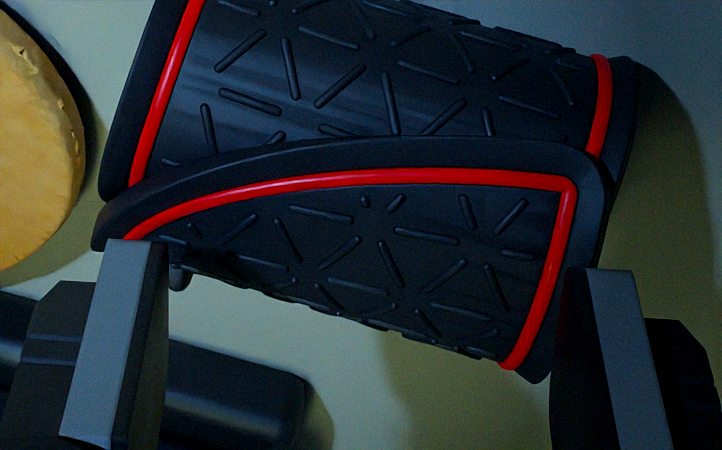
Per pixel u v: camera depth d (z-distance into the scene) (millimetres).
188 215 204
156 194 201
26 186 265
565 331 188
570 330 184
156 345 187
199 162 200
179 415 299
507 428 301
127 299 181
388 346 291
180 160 204
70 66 255
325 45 202
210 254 209
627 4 216
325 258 203
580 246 195
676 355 179
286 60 201
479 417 300
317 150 195
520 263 197
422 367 293
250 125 201
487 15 224
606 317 178
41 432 169
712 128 230
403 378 297
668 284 258
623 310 179
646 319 184
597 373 170
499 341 208
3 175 264
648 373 170
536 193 195
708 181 238
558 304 198
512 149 194
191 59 201
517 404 294
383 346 291
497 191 195
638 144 236
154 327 183
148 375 179
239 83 201
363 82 201
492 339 208
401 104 200
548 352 204
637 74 225
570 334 184
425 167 196
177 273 222
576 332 180
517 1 221
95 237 212
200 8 203
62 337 182
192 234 206
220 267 211
